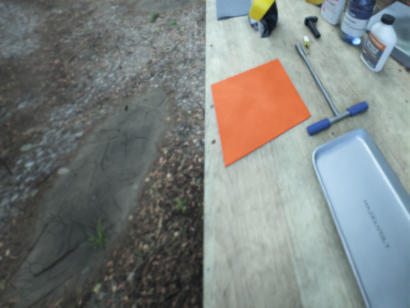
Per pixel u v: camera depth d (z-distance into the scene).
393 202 0.316
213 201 0.313
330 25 0.738
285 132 0.407
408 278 0.254
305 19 0.710
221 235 0.283
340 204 0.311
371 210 0.307
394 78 0.541
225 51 0.595
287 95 0.475
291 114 0.436
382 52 0.507
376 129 0.422
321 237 0.287
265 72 0.531
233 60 0.566
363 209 0.307
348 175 0.343
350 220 0.296
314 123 0.414
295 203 0.316
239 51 0.598
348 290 0.250
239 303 0.238
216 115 0.425
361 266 0.260
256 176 0.343
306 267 0.263
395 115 0.451
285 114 0.435
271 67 0.546
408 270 0.260
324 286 0.251
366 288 0.246
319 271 0.261
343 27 0.644
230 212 0.304
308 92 0.490
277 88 0.490
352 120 0.436
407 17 0.823
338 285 0.253
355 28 0.605
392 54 0.685
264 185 0.333
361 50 0.630
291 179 0.342
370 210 0.307
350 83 0.519
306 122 0.427
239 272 0.257
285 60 0.577
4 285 0.647
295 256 0.271
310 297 0.244
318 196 0.325
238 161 0.360
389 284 0.249
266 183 0.336
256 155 0.370
